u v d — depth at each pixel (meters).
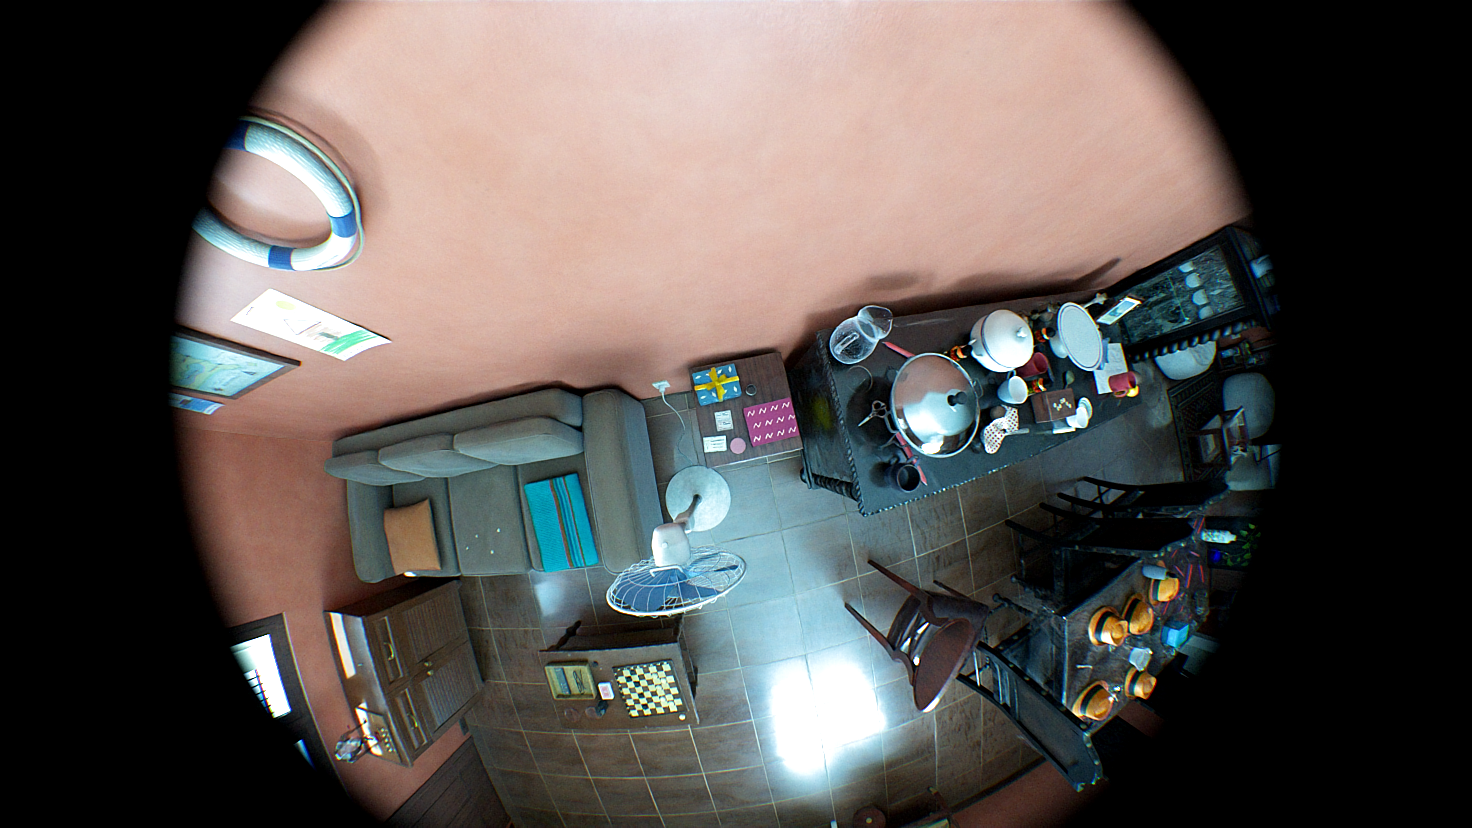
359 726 0.715
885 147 0.406
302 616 0.784
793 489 1.836
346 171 0.223
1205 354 1.607
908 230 0.642
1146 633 0.882
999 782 1.282
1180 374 1.807
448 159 0.278
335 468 1.000
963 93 0.305
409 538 1.221
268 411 0.656
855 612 1.576
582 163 0.353
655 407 1.934
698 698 1.562
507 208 0.384
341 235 0.260
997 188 0.506
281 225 0.224
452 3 0.136
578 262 0.552
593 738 1.475
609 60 0.237
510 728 1.456
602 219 0.463
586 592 1.698
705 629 1.662
